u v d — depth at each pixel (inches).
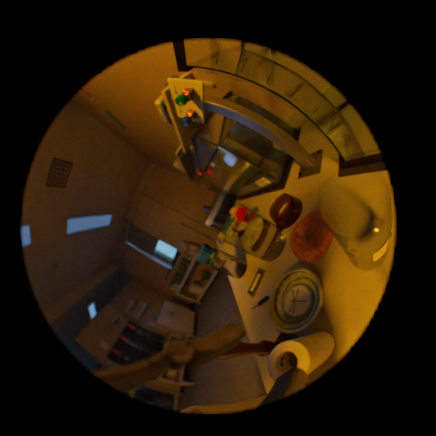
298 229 6.55
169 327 66.21
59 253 32.00
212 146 33.03
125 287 94.44
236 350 2.67
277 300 5.72
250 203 21.54
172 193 104.57
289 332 3.24
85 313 56.87
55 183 20.46
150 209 105.89
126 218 106.18
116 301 72.29
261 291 8.20
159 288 117.93
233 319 47.00
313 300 3.52
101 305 92.22
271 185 13.74
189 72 7.56
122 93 11.66
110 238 92.27
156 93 13.52
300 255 5.53
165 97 9.53
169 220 107.89
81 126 18.91
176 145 42.30
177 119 16.04
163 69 6.56
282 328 3.81
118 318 55.99
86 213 52.37
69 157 22.90
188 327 73.23
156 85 10.86
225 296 68.78
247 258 13.39
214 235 110.92
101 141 37.73
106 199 68.64
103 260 88.47
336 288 2.78
